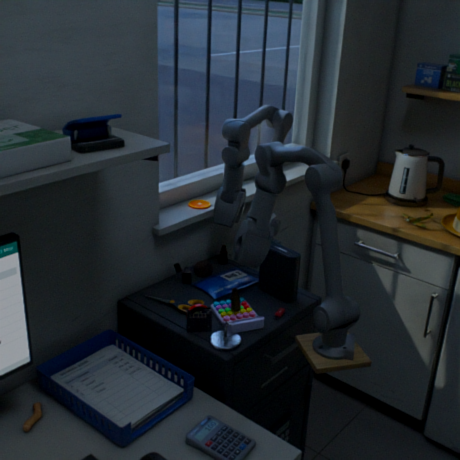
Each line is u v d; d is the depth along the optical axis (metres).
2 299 1.325
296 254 1.787
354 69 2.507
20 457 1.373
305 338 1.621
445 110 2.660
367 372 2.616
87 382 1.584
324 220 1.488
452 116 2.647
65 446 1.410
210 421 1.481
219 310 1.729
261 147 1.633
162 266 1.922
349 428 2.591
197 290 1.876
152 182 1.779
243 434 1.451
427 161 2.505
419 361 2.427
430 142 2.745
